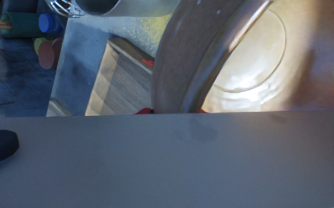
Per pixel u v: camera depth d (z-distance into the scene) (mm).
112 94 612
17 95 1056
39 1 1371
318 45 144
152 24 530
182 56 77
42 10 1365
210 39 68
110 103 620
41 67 1283
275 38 145
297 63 151
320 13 136
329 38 141
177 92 76
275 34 144
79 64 683
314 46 145
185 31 80
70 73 710
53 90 768
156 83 94
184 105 66
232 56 145
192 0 86
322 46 144
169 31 92
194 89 64
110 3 483
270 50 148
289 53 149
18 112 979
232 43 59
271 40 146
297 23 141
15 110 982
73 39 685
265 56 149
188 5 87
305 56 148
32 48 1415
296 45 147
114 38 554
